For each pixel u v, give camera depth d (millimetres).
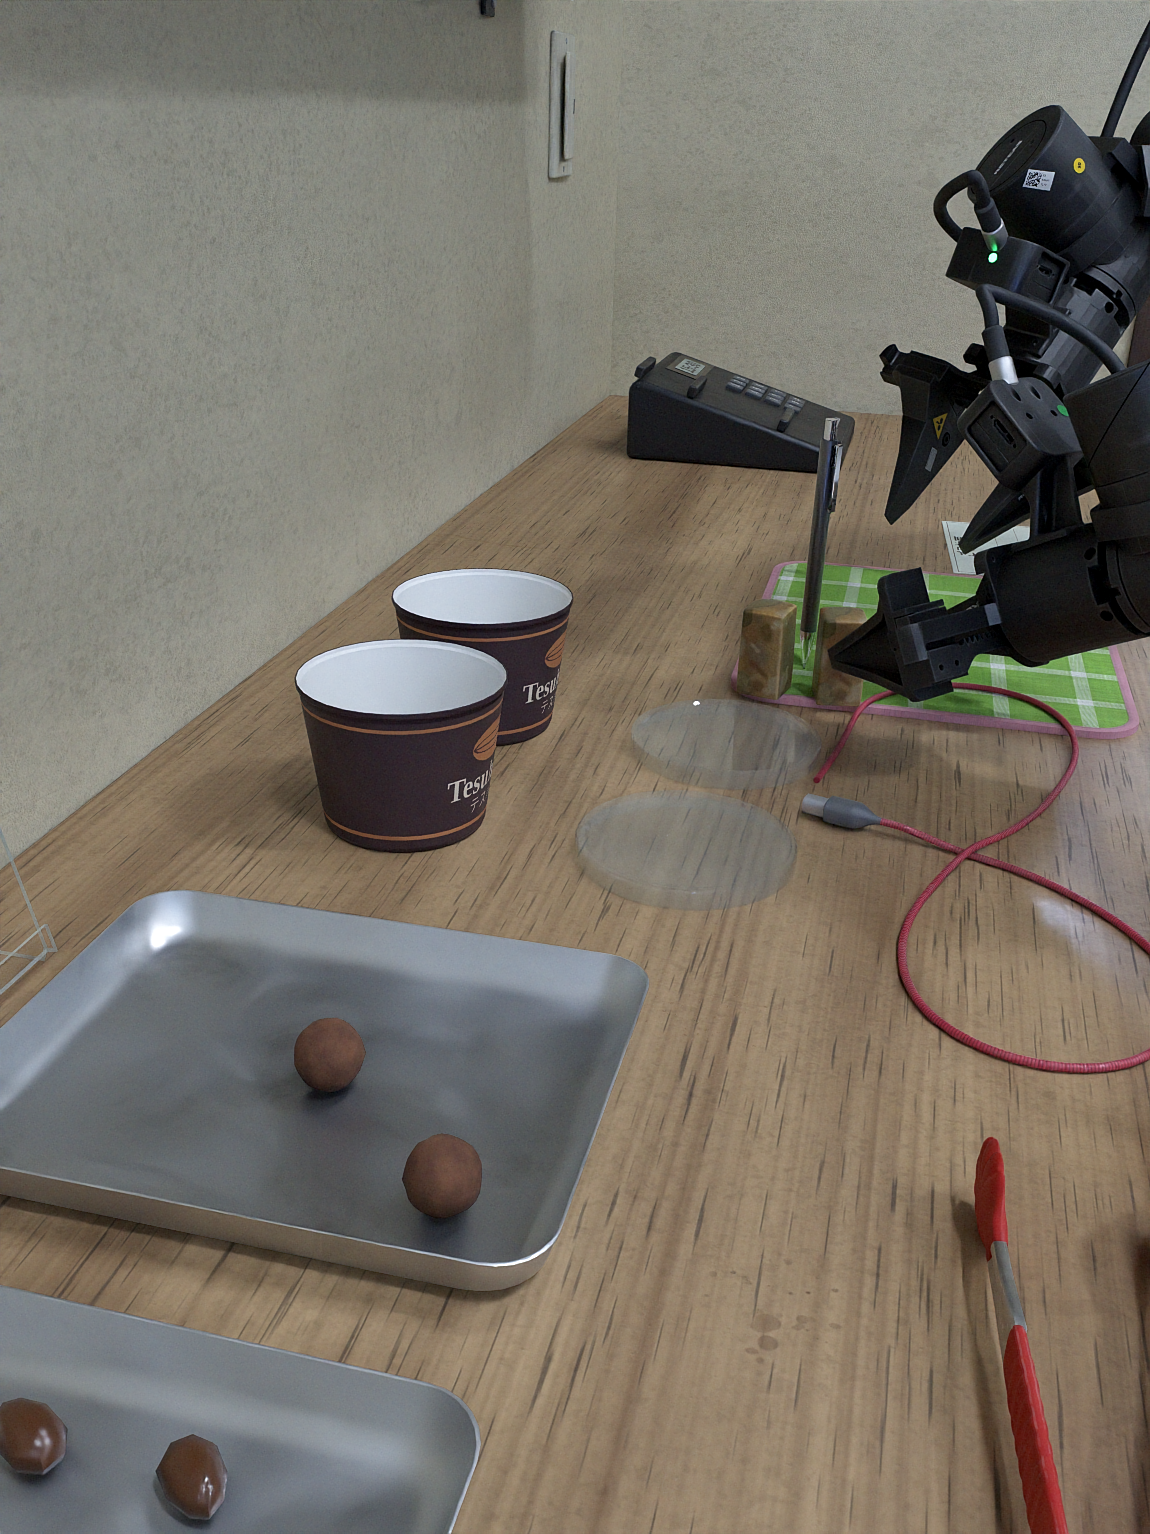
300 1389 352
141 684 711
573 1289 400
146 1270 402
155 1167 438
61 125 592
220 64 712
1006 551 684
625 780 705
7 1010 515
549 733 755
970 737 765
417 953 538
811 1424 361
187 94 685
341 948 544
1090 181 752
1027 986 546
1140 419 589
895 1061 501
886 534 1133
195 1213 400
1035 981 550
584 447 1395
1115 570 625
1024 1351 354
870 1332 389
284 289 812
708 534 1119
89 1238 413
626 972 518
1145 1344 387
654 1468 348
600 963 523
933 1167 451
